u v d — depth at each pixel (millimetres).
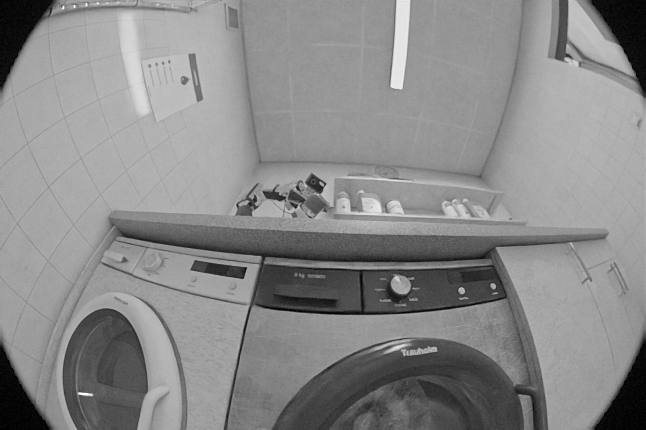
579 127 527
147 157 625
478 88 1274
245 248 467
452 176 1898
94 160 366
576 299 232
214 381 238
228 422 188
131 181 554
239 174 1587
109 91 348
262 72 1408
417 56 1213
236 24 1001
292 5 995
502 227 408
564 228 389
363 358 252
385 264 426
